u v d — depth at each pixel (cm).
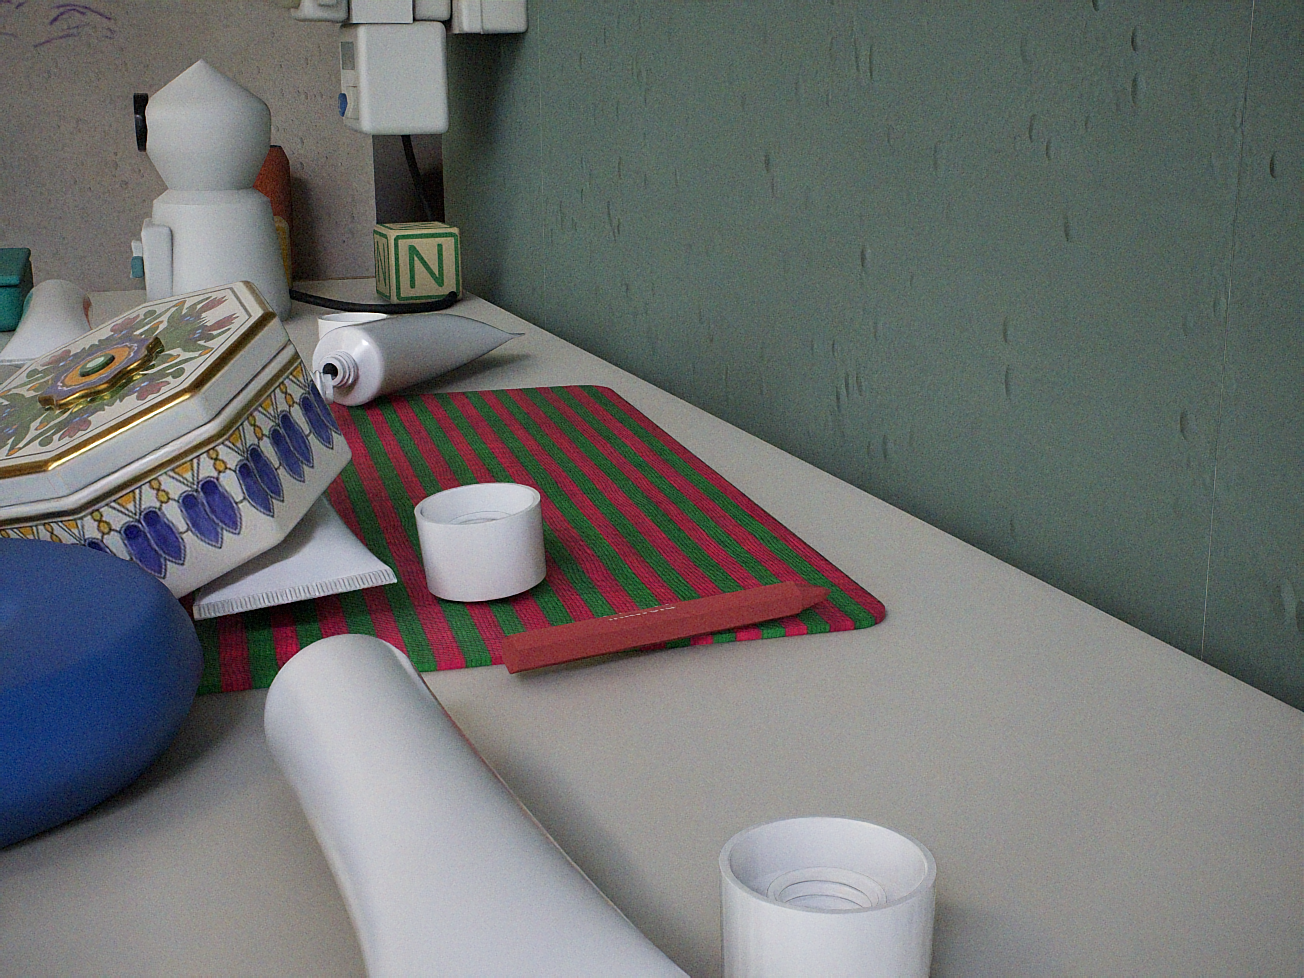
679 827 30.4
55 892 28.3
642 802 31.5
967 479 50.6
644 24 71.9
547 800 31.6
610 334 79.7
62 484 37.1
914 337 52.8
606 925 23.1
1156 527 42.4
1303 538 37.6
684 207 69.6
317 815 27.1
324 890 28.3
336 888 28.4
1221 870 28.8
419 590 43.1
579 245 82.8
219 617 41.2
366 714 28.0
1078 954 26.2
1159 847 29.6
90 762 30.0
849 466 57.8
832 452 58.9
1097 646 39.4
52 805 29.7
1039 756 33.4
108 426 37.3
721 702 36.2
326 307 88.3
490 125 95.5
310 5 85.0
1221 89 38.7
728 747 33.9
